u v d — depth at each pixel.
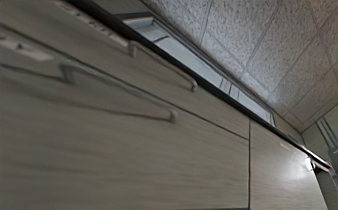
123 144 0.167
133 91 0.180
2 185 0.100
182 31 1.386
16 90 0.127
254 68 1.838
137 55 0.251
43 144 0.123
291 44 1.680
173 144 0.216
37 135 0.123
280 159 0.498
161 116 0.225
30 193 0.107
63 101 0.147
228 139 0.328
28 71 0.138
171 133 0.223
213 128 0.307
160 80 0.262
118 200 0.140
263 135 0.492
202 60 1.522
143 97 0.188
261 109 2.235
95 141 0.150
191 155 0.230
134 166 0.164
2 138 0.109
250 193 0.291
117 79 0.204
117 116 0.177
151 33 1.126
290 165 0.542
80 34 0.194
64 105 0.146
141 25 1.085
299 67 1.949
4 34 0.139
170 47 1.226
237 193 0.264
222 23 1.394
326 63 1.978
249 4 1.317
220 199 0.230
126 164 0.160
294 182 0.489
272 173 0.404
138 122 0.193
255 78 1.957
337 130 2.546
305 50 1.769
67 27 0.186
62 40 0.174
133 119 0.190
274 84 2.101
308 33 1.616
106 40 0.220
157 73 0.265
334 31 1.652
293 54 1.783
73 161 0.131
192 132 0.257
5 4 0.151
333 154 2.324
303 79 2.126
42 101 0.135
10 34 0.142
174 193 0.182
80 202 0.122
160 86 0.255
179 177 0.197
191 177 0.211
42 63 0.149
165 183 0.180
